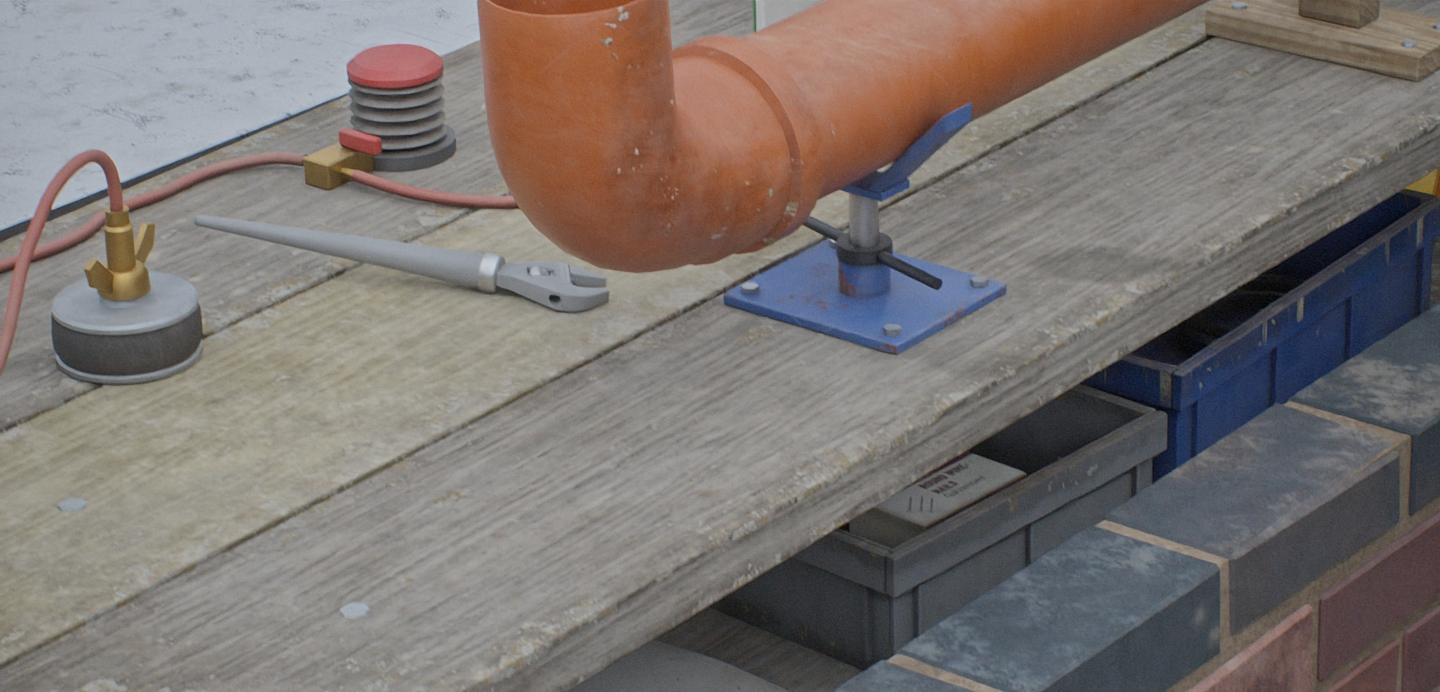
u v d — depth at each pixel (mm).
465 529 2457
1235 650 2731
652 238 2476
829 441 2551
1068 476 2962
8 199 3052
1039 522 2965
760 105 2531
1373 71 3092
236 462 2548
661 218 2468
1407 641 2916
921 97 2642
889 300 2721
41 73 3288
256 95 3232
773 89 2535
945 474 2973
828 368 2647
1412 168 2991
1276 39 3137
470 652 2320
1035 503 2941
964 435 2614
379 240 2780
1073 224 2849
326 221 2891
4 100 3236
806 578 2915
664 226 2473
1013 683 2550
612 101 2410
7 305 2573
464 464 2536
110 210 2653
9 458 2562
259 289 2787
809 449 2541
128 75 3279
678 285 2773
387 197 2927
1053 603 2642
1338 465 2809
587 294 2736
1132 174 2927
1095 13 2777
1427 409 2883
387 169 2970
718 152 2502
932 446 2588
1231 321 3409
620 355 2674
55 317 2660
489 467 2531
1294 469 2805
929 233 2842
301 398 2629
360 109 2979
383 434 2578
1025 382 2655
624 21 2395
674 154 2458
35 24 3391
